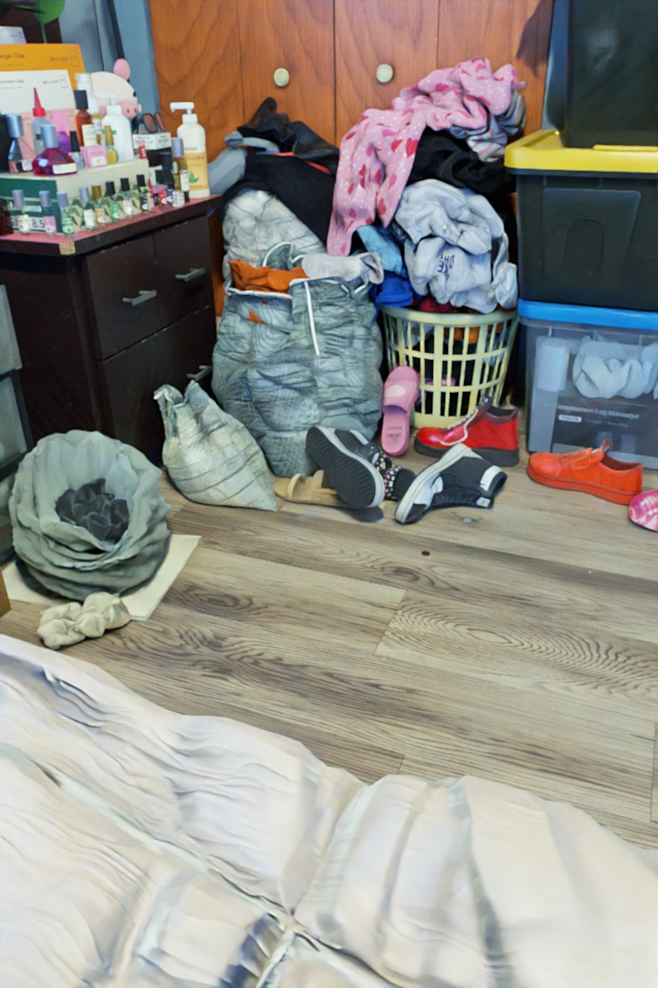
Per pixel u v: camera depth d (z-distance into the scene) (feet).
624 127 5.549
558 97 6.964
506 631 4.781
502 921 1.046
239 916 1.060
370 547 5.616
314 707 4.247
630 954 1.006
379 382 6.679
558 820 1.196
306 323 6.182
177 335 6.401
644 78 5.356
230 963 1.008
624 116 5.514
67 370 5.567
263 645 4.699
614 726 4.098
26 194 5.141
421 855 1.159
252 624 4.877
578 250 5.847
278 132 7.400
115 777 1.343
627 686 4.354
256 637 4.765
